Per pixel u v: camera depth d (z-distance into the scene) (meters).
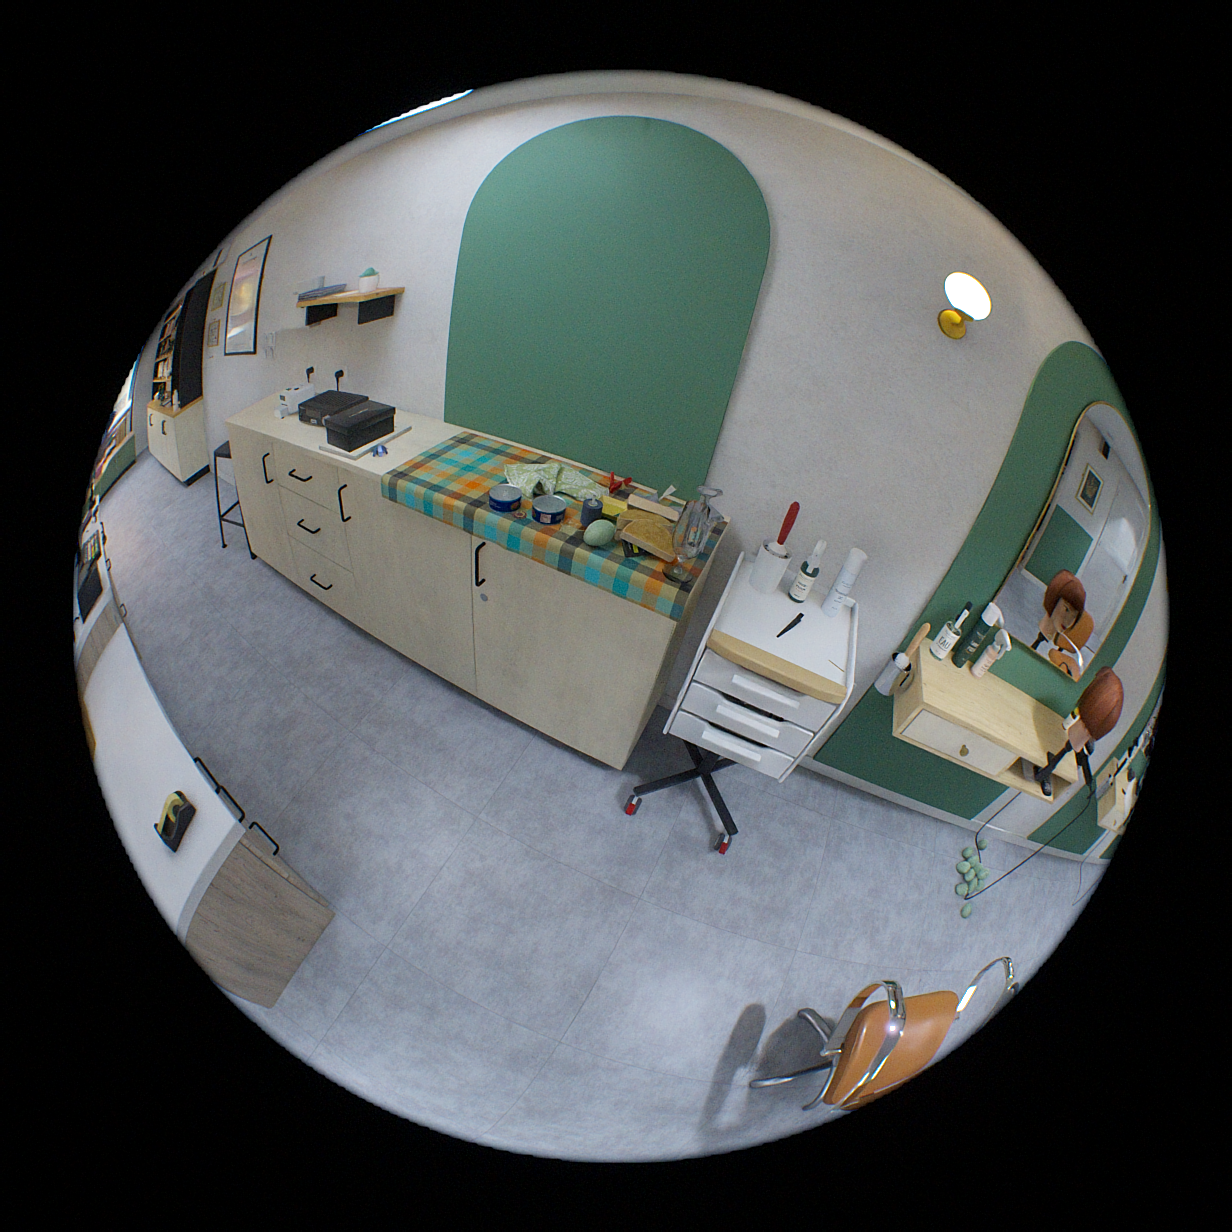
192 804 0.609
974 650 1.191
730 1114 0.741
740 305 1.017
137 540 2.022
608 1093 0.833
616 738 1.563
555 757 1.757
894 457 1.097
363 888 1.219
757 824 1.674
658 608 1.151
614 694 1.434
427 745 1.678
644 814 1.647
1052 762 0.975
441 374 1.501
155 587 1.810
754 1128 0.640
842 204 0.716
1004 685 1.233
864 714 1.598
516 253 1.116
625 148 0.784
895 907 1.420
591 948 1.253
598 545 1.178
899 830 1.697
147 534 2.093
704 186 0.817
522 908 1.316
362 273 1.315
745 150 0.697
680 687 1.923
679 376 1.205
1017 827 1.570
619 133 0.744
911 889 1.479
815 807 1.755
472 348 1.375
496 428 1.534
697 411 1.248
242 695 1.584
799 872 1.536
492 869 1.395
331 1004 0.842
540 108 0.696
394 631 1.776
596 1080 0.875
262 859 0.748
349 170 0.919
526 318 1.250
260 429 1.462
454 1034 0.920
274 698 1.629
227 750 1.385
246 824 1.030
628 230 0.977
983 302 0.608
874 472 1.149
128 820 0.437
